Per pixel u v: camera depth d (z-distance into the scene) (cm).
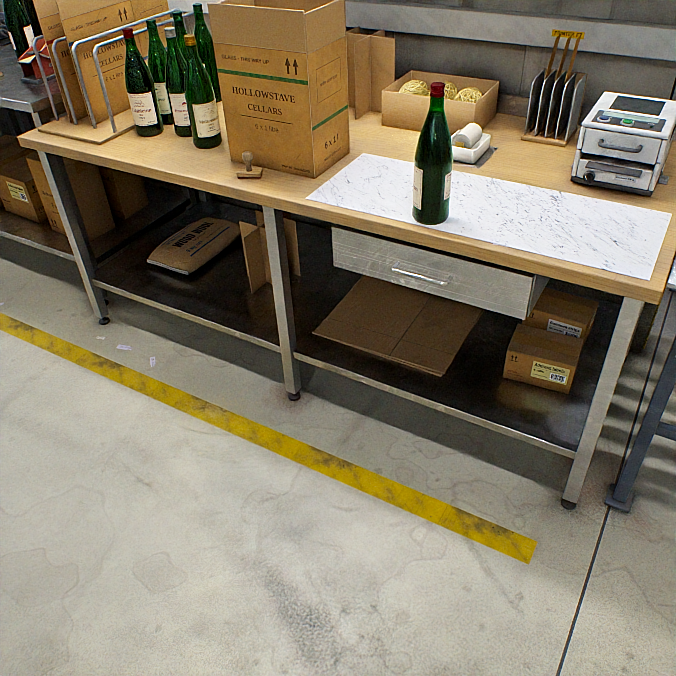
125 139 200.0
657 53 169.1
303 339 210.3
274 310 223.5
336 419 211.7
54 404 223.1
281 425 210.7
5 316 265.7
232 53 161.1
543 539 173.4
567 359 180.7
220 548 175.7
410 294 225.0
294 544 175.7
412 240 149.5
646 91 180.4
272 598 163.6
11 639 157.7
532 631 153.9
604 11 174.2
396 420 210.2
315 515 182.8
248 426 211.0
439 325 210.6
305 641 154.6
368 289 228.5
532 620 156.0
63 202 222.6
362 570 168.7
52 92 215.5
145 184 308.0
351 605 161.2
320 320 217.9
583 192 158.9
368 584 165.5
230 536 178.5
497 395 186.2
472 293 150.1
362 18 205.7
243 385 226.5
